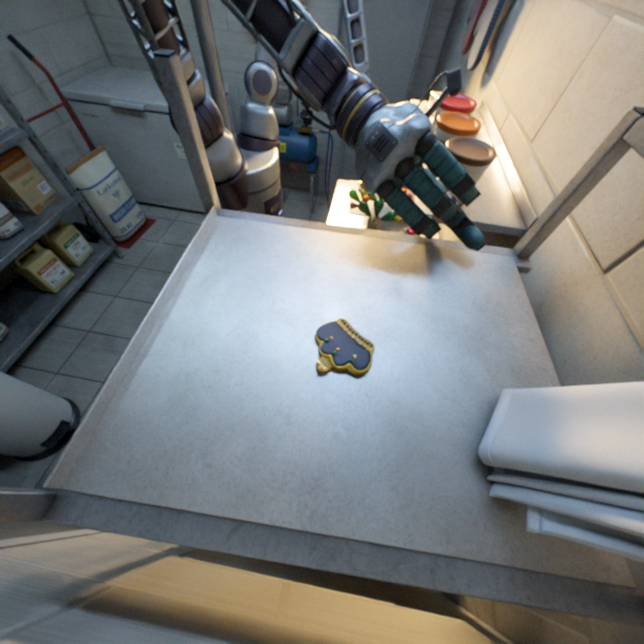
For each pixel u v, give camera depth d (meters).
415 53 1.552
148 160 2.150
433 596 0.665
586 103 0.517
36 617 0.257
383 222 1.214
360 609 0.469
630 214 0.399
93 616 0.279
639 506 0.183
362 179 0.454
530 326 0.408
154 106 1.820
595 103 0.496
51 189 1.660
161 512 0.262
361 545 0.257
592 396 0.245
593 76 0.511
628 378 0.364
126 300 1.938
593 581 0.252
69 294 1.792
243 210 1.141
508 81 0.836
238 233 0.486
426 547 0.256
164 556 0.530
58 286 1.771
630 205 0.401
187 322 0.378
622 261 0.401
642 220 0.381
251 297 0.408
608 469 0.197
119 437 0.293
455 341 0.386
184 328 0.372
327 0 1.750
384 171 0.393
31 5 1.672
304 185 2.796
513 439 0.270
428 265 0.469
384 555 0.254
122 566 0.432
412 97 2.071
